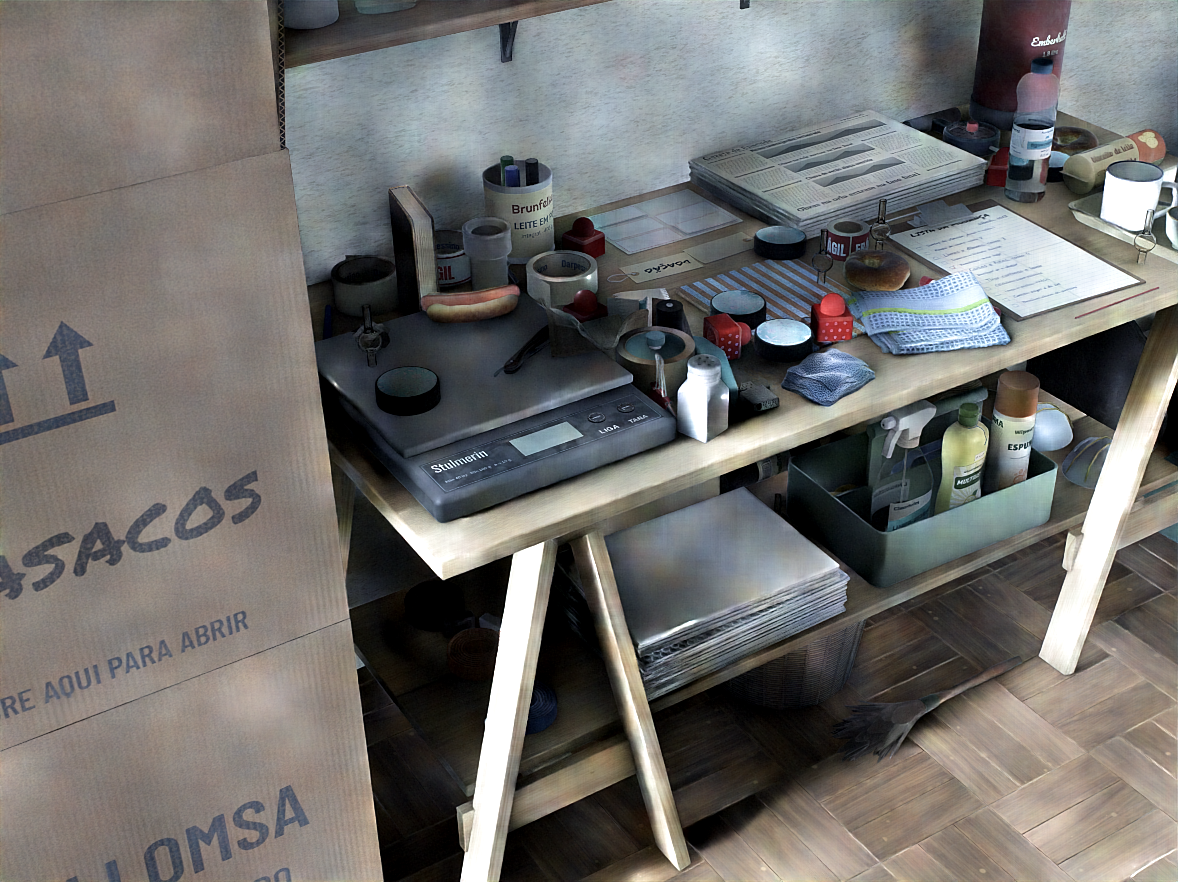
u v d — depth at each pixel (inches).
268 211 60.17
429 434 71.56
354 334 77.78
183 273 59.45
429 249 81.07
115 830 69.76
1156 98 124.39
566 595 91.98
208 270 59.94
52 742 65.86
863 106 108.14
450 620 92.12
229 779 71.96
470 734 85.60
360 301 85.71
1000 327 82.58
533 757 84.09
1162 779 96.12
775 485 105.17
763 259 91.17
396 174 91.05
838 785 96.16
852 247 90.22
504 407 73.41
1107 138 105.34
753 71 101.64
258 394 63.58
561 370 76.21
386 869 91.28
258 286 61.38
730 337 80.39
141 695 67.21
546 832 93.43
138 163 56.52
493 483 69.47
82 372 59.07
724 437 75.14
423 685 89.12
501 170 90.88
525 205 89.44
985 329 82.49
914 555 95.45
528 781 83.68
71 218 56.19
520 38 91.38
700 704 102.57
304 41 76.49
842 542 97.10
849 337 82.45
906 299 84.91
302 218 89.11
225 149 58.07
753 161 99.33
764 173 97.69
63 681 64.79
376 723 101.63
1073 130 103.60
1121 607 110.06
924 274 89.13
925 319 83.37
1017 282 87.58
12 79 52.51
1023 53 104.02
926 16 107.50
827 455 102.04
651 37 96.23
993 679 104.03
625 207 97.32
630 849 92.17
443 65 89.51
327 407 78.22
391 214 83.63
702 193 99.24
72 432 59.96
